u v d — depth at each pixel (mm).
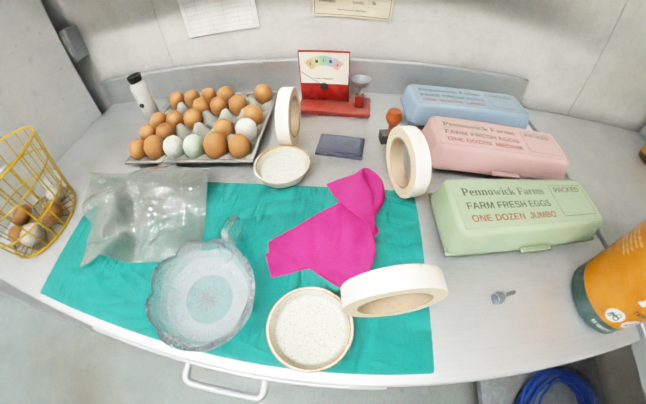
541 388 591
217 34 548
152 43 557
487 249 306
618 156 484
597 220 282
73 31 481
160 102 659
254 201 408
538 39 469
